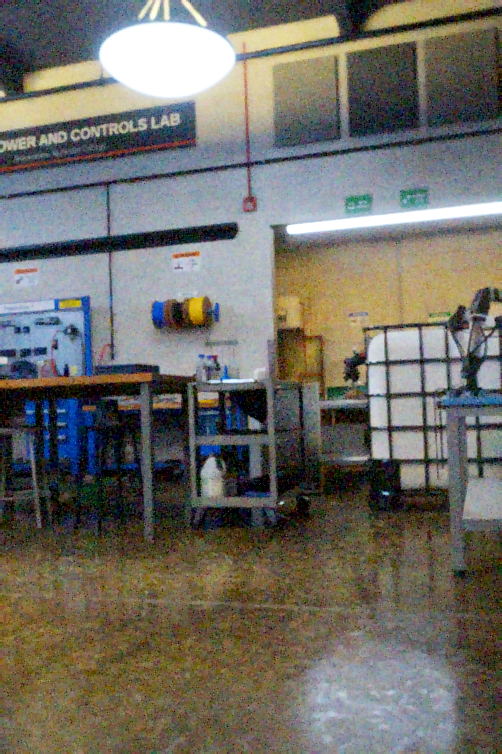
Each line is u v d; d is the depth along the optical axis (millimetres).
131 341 7178
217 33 4734
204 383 4027
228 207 6928
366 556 3273
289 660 1984
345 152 6621
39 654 2108
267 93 6849
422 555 3251
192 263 7015
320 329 9030
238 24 6788
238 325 6866
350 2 6337
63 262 7420
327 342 9000
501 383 4431
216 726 1592
